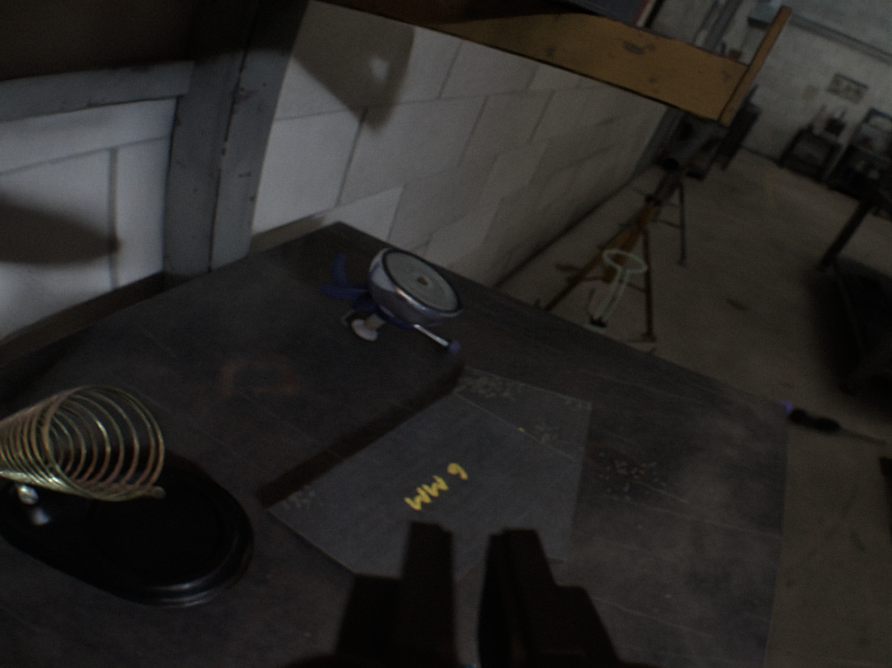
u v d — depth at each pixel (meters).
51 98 0.310
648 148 4.407
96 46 0.343
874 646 1.019
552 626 0.051
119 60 0.374
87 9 0.312
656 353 2.208
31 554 0.185
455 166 1.220
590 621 0.062
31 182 0.350
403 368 0.490
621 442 0.487
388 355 0.500
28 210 0.358
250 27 0.399
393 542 0.303
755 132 8.610
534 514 0.368
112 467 0.262
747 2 5.111
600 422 0.506
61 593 0.176
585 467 0.443
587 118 2.047
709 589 0.344
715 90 0.332
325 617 0.244
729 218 4.460
